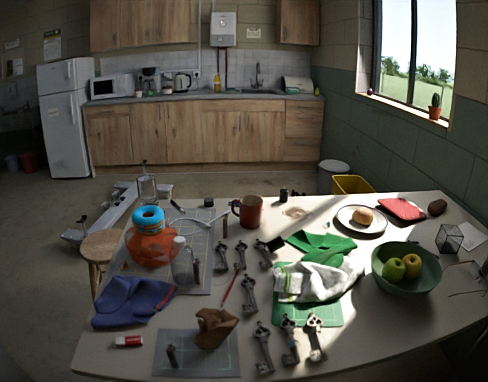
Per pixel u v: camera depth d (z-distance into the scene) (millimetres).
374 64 2162
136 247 782
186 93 3069
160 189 2604
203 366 500
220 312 572
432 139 1351
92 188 2944
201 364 505
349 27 2227
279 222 1025
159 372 477
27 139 3476
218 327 535
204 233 952
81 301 1485
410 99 1723
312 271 700
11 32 2772
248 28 3175
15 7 2618
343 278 686
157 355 516
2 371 478
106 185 3021
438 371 971
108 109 2898
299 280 703
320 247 852
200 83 3416
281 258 840
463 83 1035
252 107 3021
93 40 2778
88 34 3004
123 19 2722
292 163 3387
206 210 1092
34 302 1392
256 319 627
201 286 724
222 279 756
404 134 1636
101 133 3001
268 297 694
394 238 908
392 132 1781
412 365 1056
